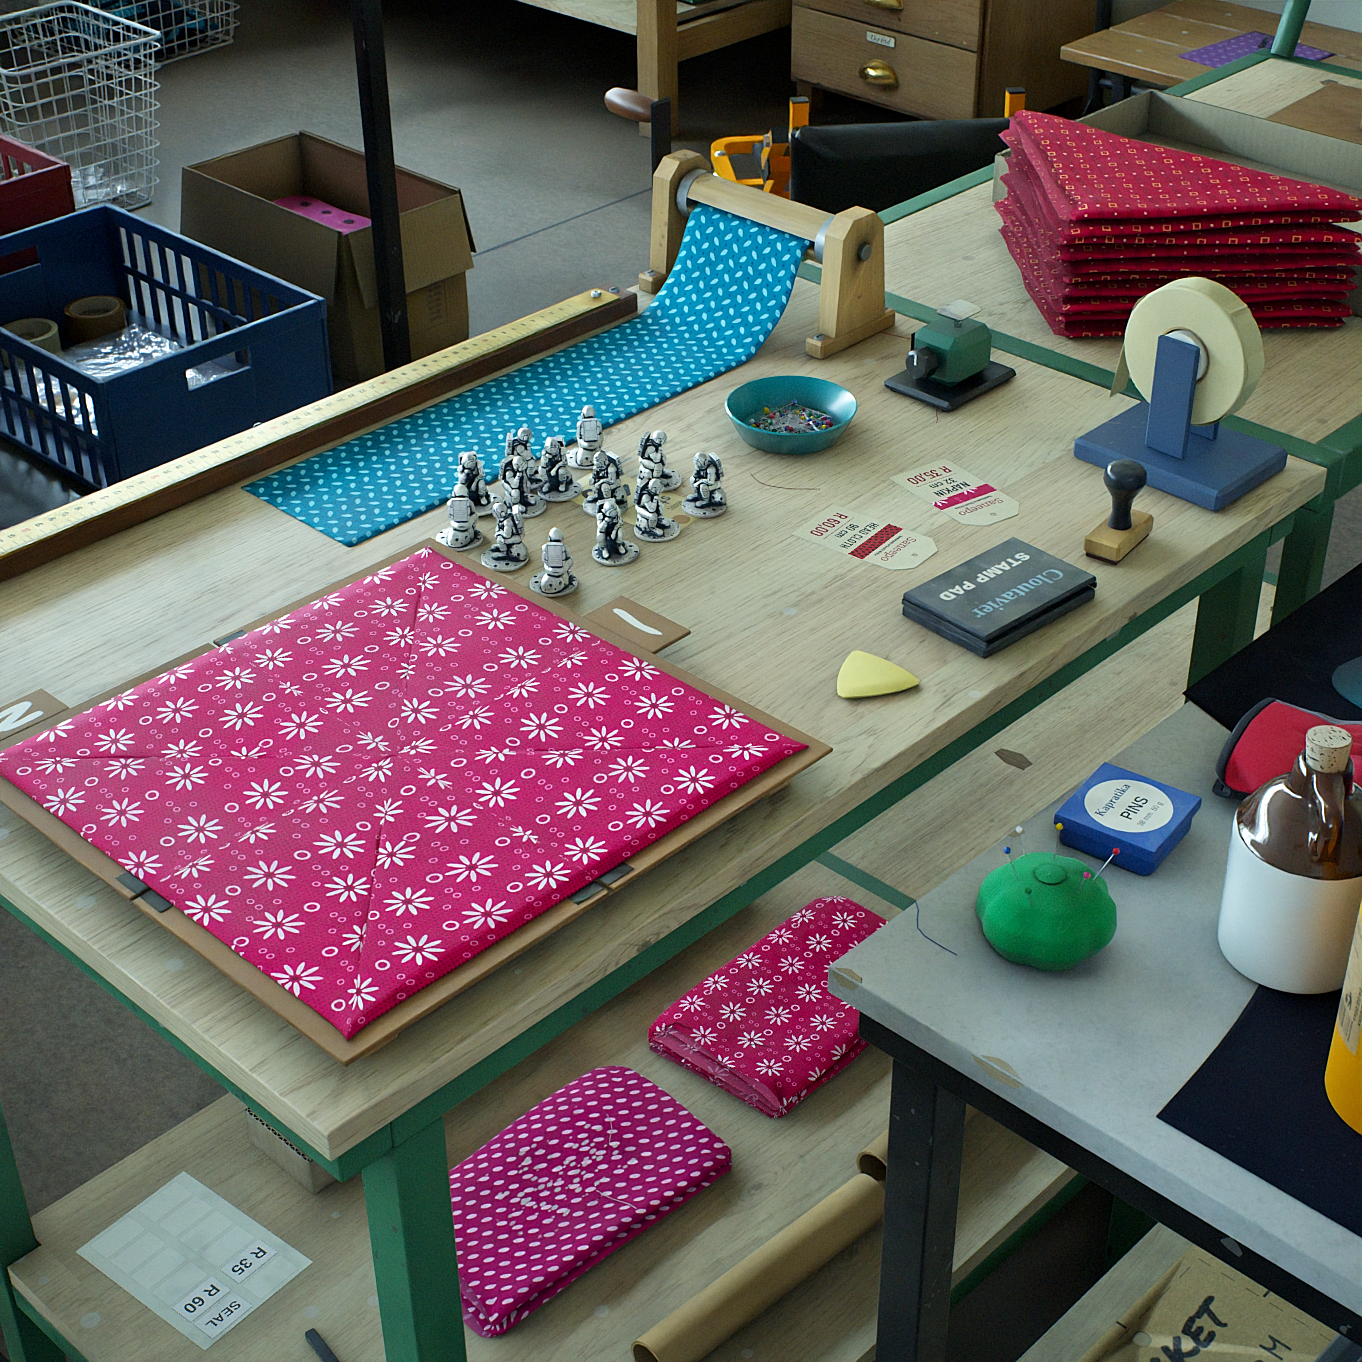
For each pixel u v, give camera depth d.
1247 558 1.501
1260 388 1.665
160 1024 1.108
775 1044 1.790
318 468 1.520
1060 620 1.349
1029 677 1.310
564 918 1.082
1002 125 3.245
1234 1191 1.009
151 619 1.357
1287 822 1.083
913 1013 1.111
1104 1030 1.099
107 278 3.636
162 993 1.067
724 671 1.303
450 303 3.534
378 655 1.281
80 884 1.139
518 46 4.913
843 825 1.241
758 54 4.854
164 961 1.087
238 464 1.499
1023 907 1.120
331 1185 1.691
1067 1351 1.529
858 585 1.385
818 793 1.201
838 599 1.371
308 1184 1.680
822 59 4.411
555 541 1.367
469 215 4.066
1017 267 1.863
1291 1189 1.008
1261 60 2.322
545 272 3.840
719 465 1.455
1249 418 1.623
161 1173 1.703
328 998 1.031
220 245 3.529
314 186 3.728
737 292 1.697
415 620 1.313
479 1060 1.051
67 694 1.287
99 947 1.096
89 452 3.128
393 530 1.448
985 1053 1.086
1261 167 2.046
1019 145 1.849
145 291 3.782
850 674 1.291
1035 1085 1.067
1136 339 1.486
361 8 3.100
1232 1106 1.053
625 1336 1.567
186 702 1.240
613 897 1.127
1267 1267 1.017
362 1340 1.566
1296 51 3.877
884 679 1.286
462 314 3.564
